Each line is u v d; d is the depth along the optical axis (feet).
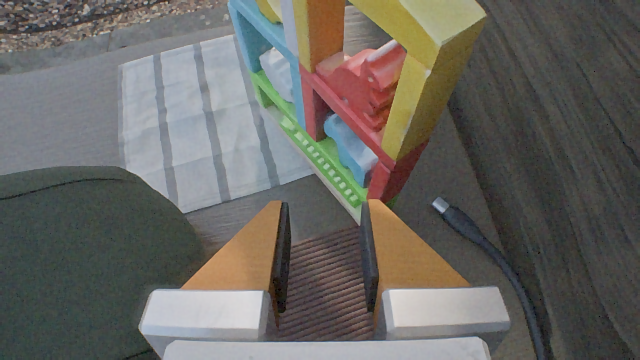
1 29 4.294
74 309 0.480
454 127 0.971
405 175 0.597
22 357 0.435
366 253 0.345
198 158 0.934
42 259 0.497
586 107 0.580
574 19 0.566
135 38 4.174
